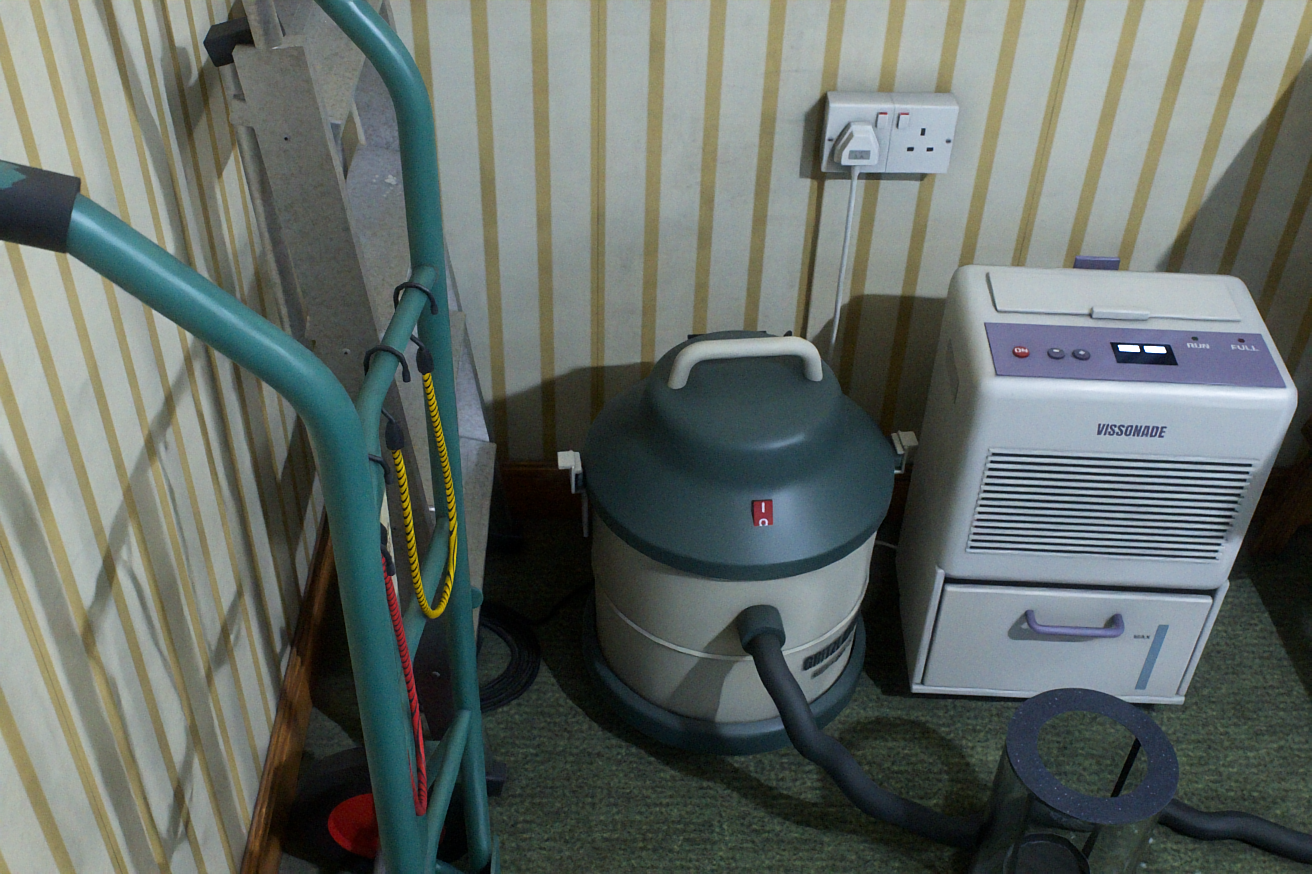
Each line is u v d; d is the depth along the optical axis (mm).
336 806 1519
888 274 1814
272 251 1282
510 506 2041
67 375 1011
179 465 1277
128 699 1147
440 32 1600
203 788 1364
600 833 1660
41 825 972
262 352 664
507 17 1590
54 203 598
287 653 1717
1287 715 1815
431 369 1074
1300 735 1791
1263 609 1953
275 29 1127
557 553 2005
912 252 1793
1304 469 1938
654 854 1641
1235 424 1480
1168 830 1681
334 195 1211
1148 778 1393
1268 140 1698
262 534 1587
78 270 1030
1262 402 1464
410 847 930
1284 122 1683
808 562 1502
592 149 1696
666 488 1517
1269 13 1597
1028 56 1626
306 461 1815
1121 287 1585
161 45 1215
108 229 615
